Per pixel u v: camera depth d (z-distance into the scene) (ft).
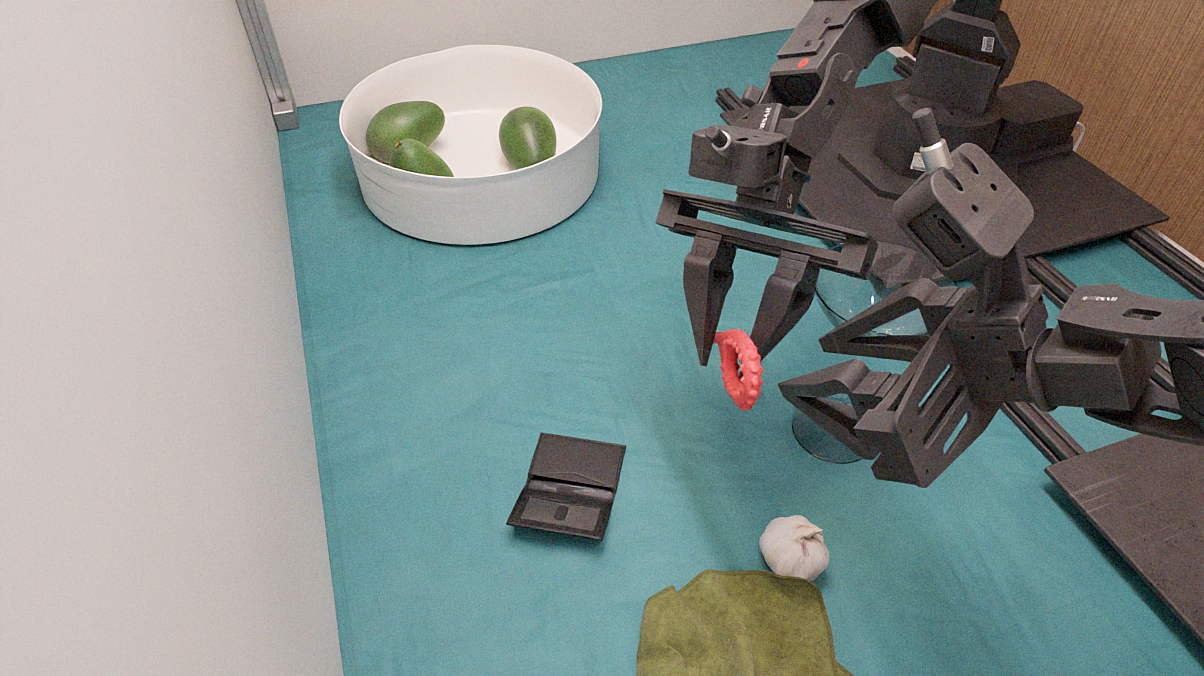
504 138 3.003
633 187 3.094
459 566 1.925
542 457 2.142
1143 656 1.779
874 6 1.695
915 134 2.841
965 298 1.262
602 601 1.864
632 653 1.776
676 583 1.898
